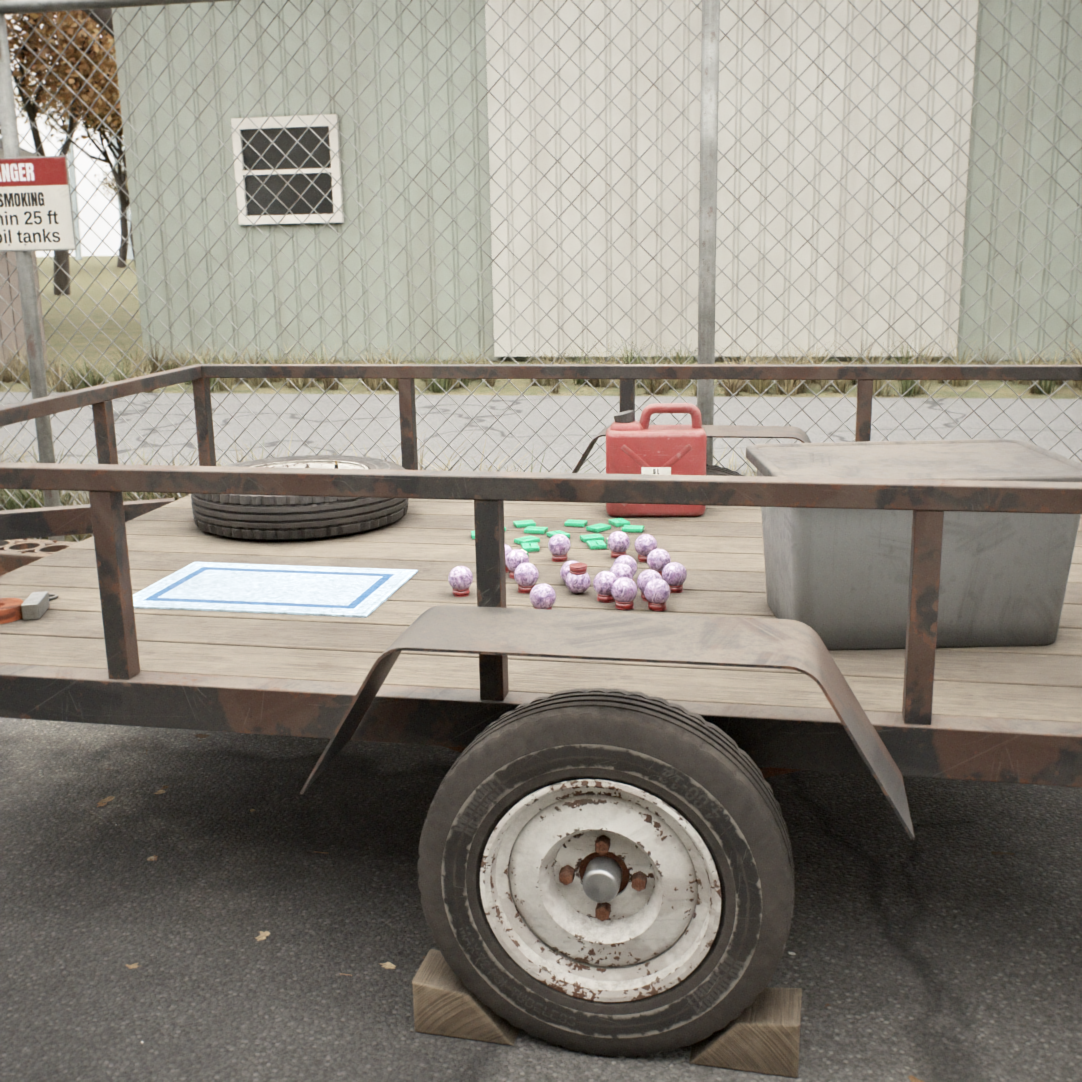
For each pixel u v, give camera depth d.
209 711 1.891
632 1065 1.717
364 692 1.655
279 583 2.436
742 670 1.916
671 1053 1.741
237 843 2.376
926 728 1.672
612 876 1.676
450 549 2.695
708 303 3.435
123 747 2.842
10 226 3.798
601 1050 1.725
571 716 1.619
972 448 2.168
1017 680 1.843
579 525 2.875
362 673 1.929
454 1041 1.776
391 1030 1.803
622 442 2.915
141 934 2.068
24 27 28.270
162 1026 1.823
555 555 2.571
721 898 1.639
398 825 2.436
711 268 3.414
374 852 2.330
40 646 2.092
